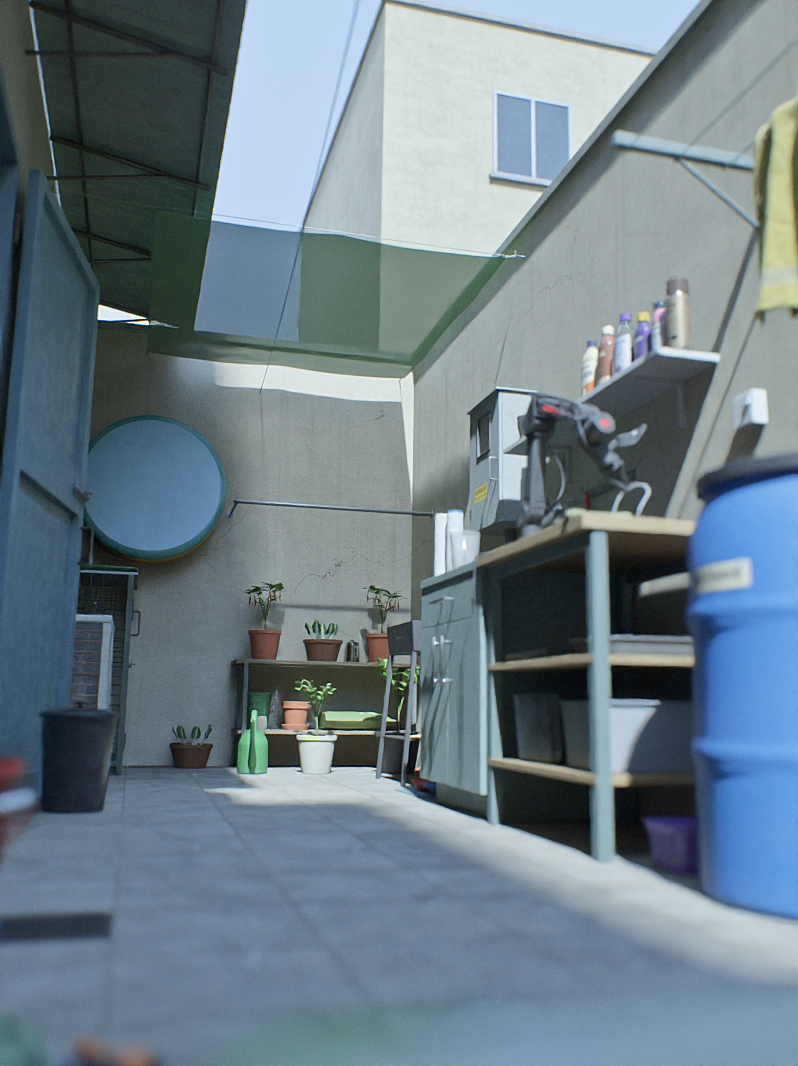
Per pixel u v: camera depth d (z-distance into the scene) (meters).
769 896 1.614
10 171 3.049
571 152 12.631
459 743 3.102
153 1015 1.078
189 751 4.897
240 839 2.464
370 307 4.605
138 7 3.032
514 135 12.465
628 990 1.203
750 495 1.760
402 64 12.218
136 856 2.164
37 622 3.292
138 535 5.039
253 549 5.447
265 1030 1.035
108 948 1.371
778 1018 0.276
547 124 12.627
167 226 3.916
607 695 2.245
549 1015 1.100
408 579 5.658
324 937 1.448
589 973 1.275
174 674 5.220
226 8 2.962
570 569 3.012
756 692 1.677
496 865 2.119
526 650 3.001
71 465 3.685
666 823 2.179
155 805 3.202
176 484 5.153
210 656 5.286
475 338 4.793
